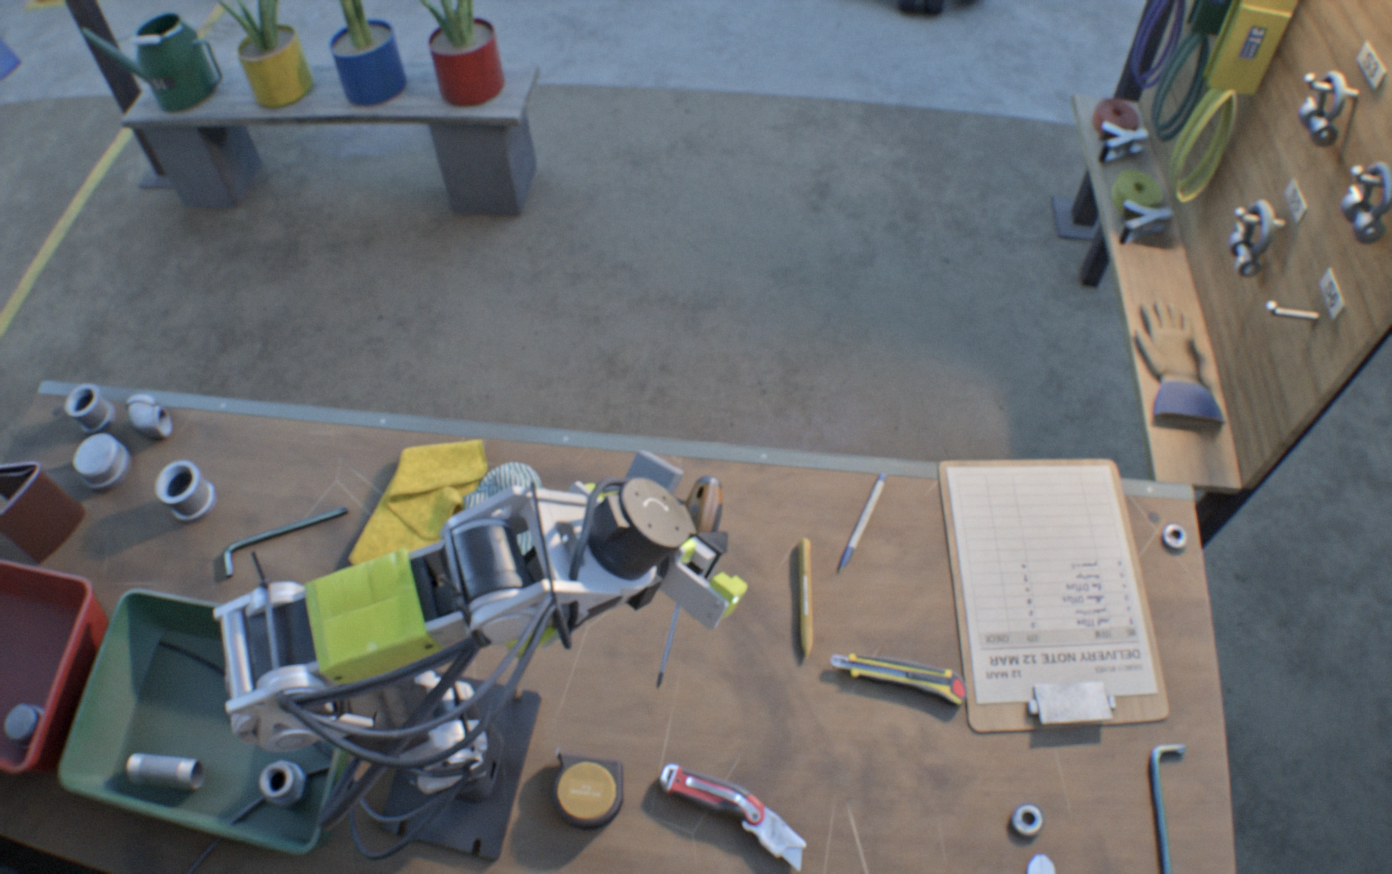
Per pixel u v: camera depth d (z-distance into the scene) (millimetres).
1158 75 1709
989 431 2088
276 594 596
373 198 2588
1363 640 1748
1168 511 1052
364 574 603
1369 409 2084
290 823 878
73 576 961
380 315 2338
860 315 2287
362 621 584
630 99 2792
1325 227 1150
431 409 2169
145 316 2377
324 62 3002
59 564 1052
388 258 2450
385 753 576
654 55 2922
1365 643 1744
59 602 1012
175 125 2317
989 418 2108
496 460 1123
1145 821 853
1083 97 1917
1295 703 1687
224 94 2345
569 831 879
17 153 2864
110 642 923
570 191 2566
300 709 552
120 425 1170
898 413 2123
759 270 2378
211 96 2345
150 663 976
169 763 880
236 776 905
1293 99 1233
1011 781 888
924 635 982
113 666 924
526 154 2495
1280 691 1704
